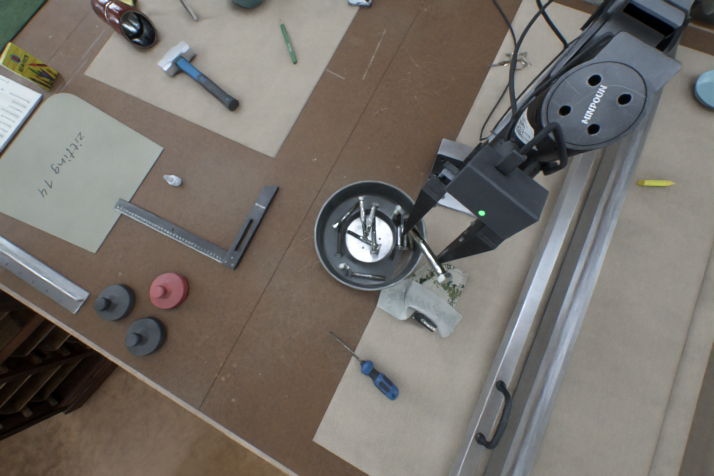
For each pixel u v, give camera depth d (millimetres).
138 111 690
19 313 936
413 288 563
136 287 601
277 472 1302
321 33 710
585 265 529
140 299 595
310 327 568
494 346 541
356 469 513
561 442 506
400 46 693
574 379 526
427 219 601
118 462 1342
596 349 534
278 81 688
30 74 671
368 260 588
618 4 216
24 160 674
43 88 704
